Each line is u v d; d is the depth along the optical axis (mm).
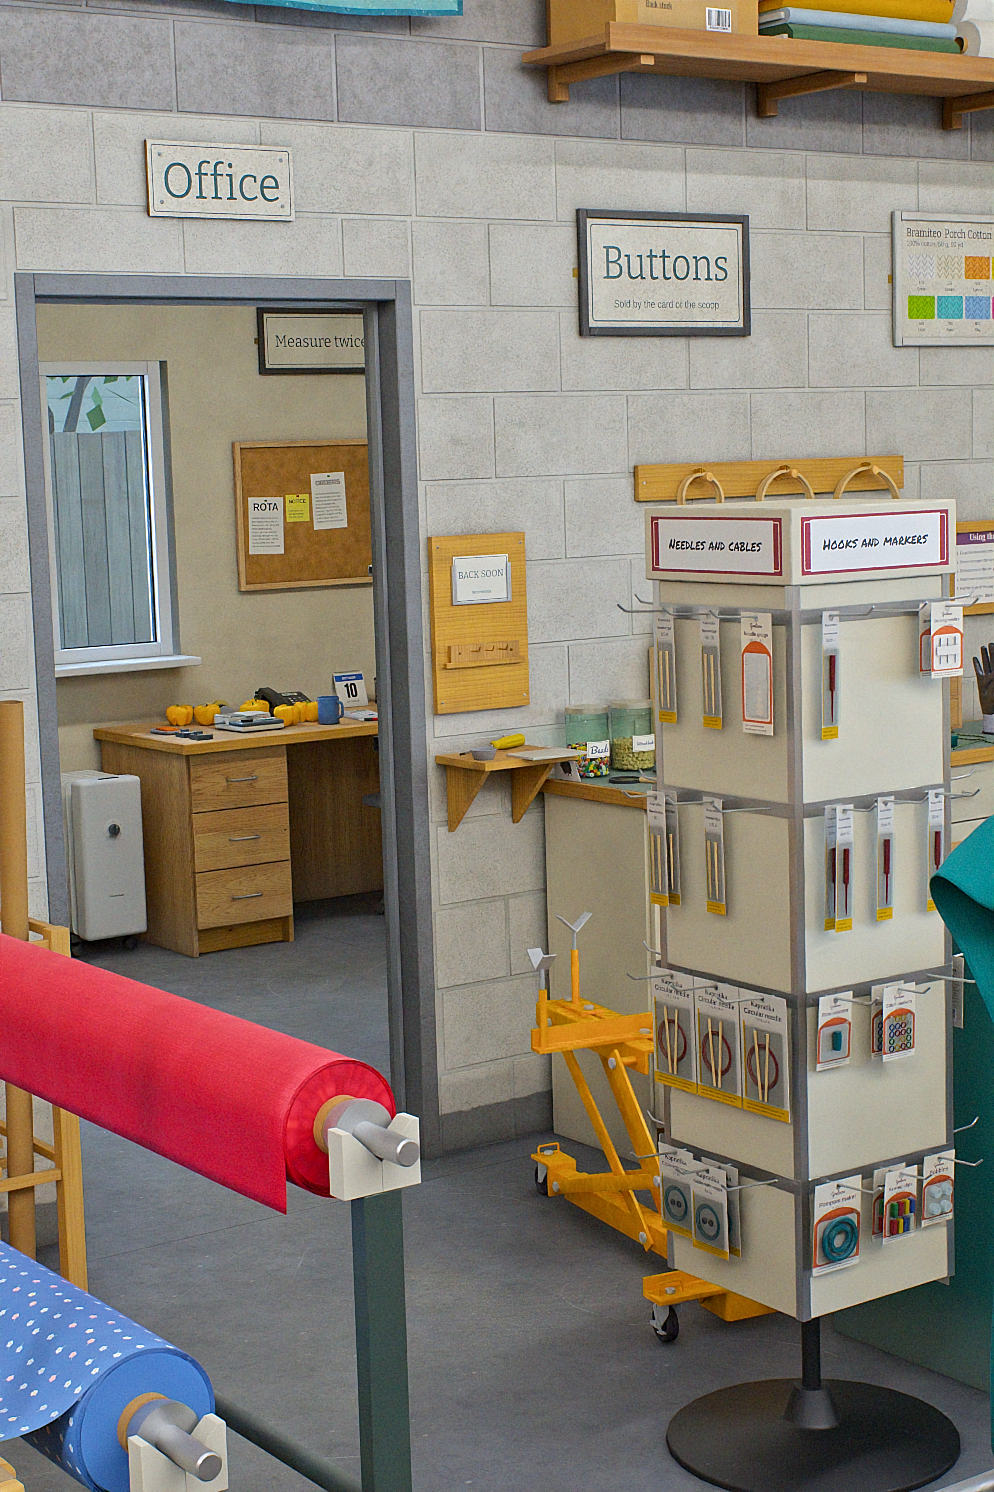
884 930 3891
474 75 5642
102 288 5140
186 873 8223
